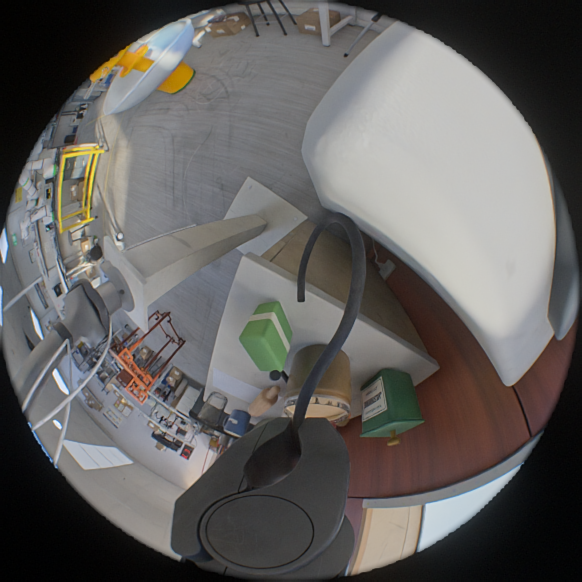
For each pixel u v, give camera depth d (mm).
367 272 519
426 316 348
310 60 313
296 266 265
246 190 865
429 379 245
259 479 52
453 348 224
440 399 189
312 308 206
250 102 560
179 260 339
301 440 70
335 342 103
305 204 863
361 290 100
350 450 298
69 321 95
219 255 590
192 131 682
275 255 268
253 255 203
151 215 1061
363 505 112
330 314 205
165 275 315
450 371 204
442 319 290
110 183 924
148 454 1643
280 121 626
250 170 810
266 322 170
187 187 908
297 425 96
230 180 856
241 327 248
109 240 189
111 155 729
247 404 421
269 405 295
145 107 474
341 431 384
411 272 488
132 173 864
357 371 251
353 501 145
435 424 162
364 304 281
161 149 752
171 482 1356
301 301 183
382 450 223
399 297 502
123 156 758
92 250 1308
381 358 227
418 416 152
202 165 818
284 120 619
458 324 236
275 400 304
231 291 219
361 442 292
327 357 103
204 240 450
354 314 100
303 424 92
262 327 164
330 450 57
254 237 914
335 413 185
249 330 166
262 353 163
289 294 203
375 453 231
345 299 256
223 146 742
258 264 193
